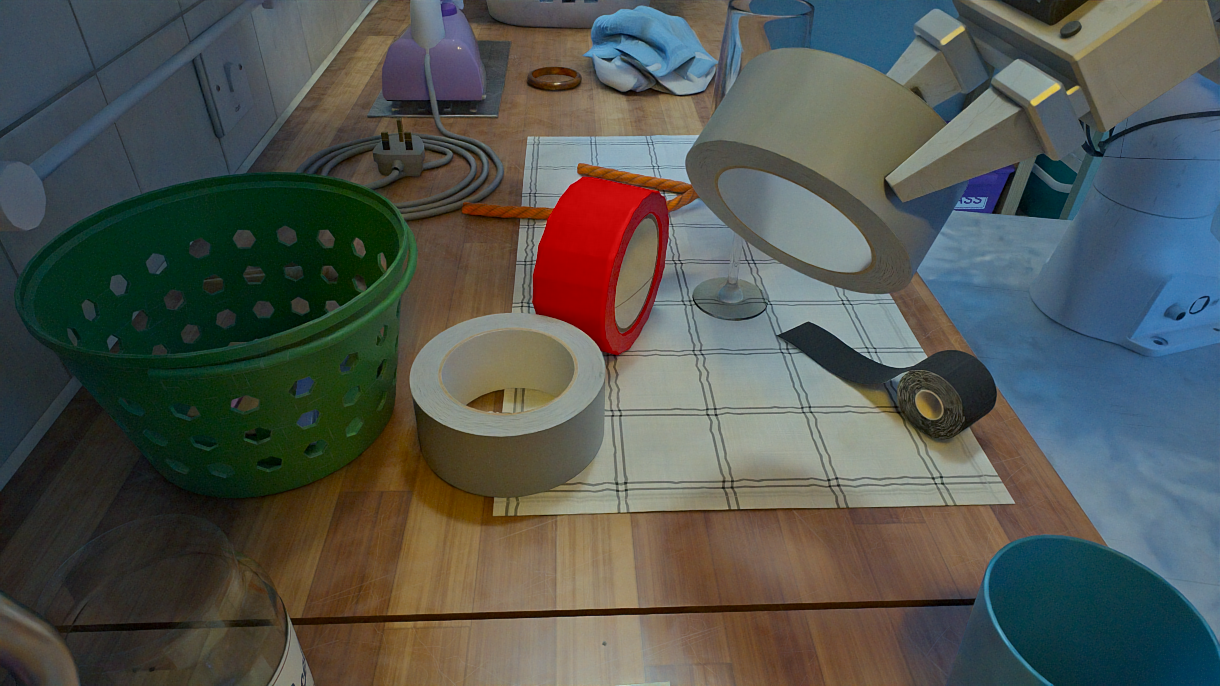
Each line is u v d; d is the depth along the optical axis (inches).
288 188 19.44
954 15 92.52
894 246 12.14
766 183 15.09
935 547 16.32
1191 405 29.24
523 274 24.54
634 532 16.47
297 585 15.27
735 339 22.02
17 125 18.15
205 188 19.07
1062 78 10.23
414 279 24.27
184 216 18.94
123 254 18.05
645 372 20.72
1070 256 32.82
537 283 19.12
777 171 12.18
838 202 11.91
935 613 15.05
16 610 7.04
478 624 14.66
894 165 11.59
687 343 21.79
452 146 32.02
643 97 37.83
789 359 21.26
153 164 23.93
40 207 9.96
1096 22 9.79
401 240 17.31
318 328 14.44
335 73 39.74
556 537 16.33
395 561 15.76
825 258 14.75
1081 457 26.91
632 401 19.75
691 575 15.63
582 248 18.59
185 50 23.37
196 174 26.67
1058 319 33.35
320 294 20.71
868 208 11.52
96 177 21.03
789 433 18.91
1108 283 31.64
